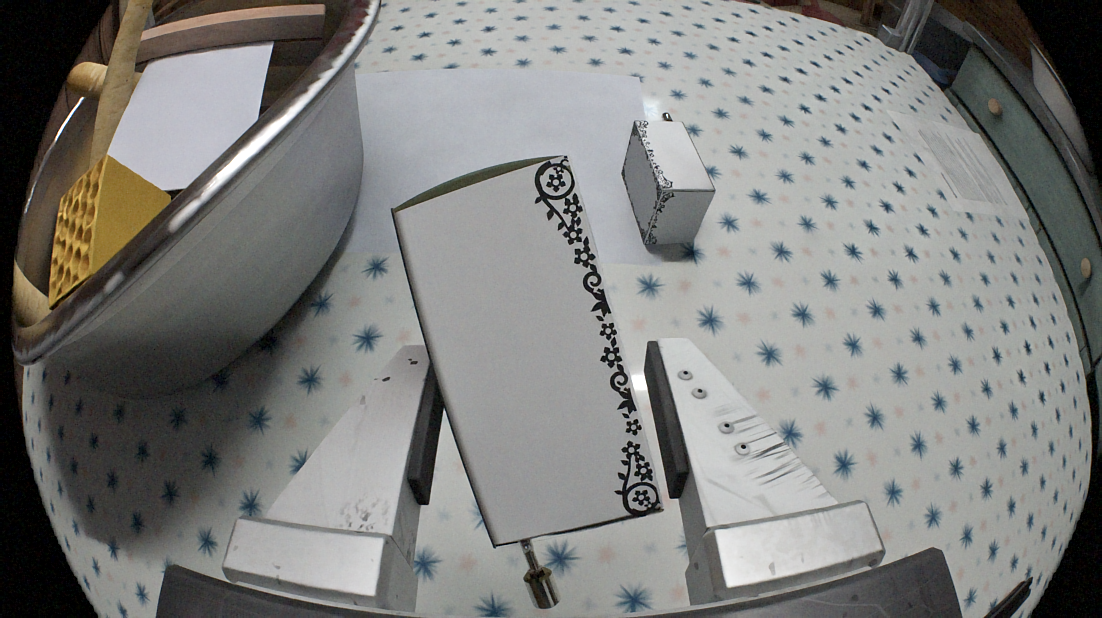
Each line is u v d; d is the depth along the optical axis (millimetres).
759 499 68
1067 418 257
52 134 345
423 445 80
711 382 90
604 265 302
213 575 192
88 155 251
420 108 372
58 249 130
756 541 61
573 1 487
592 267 82
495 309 82
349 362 262
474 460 84
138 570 180
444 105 375
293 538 60
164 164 191
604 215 322
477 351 83
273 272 224
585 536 225
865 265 318
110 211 140
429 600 204
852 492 237
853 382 271
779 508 66
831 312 295
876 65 495
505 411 83
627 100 388
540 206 81
